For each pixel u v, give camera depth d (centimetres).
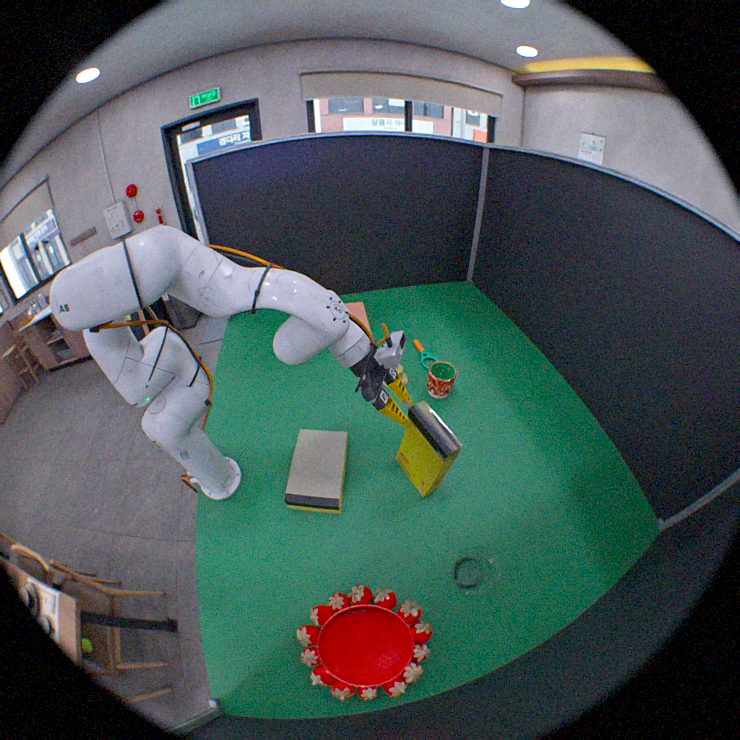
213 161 73.5
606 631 18.1
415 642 32.8
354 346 47.8
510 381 85.5
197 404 46.9
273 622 38.2
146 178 170.2
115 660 32.7
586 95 103.6
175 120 142.8
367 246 114.9
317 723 19.5
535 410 75.9
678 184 70.4
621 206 44.2
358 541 52.7
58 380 214.0
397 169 93.2
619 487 51.8
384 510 58.0
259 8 61.1
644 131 74.6
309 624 38.5
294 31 102.8
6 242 111.3
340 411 79.6
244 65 126.3
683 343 35.6
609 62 54.4
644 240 40.9
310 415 78.7
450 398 81.6
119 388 33.5
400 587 44.6
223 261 32.2
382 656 32.9
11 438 136.3
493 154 87.8
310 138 78.0
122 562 95.0
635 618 15.2
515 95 171.1
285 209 95.3
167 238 25.0
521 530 50.5
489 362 92.5
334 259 115.6
